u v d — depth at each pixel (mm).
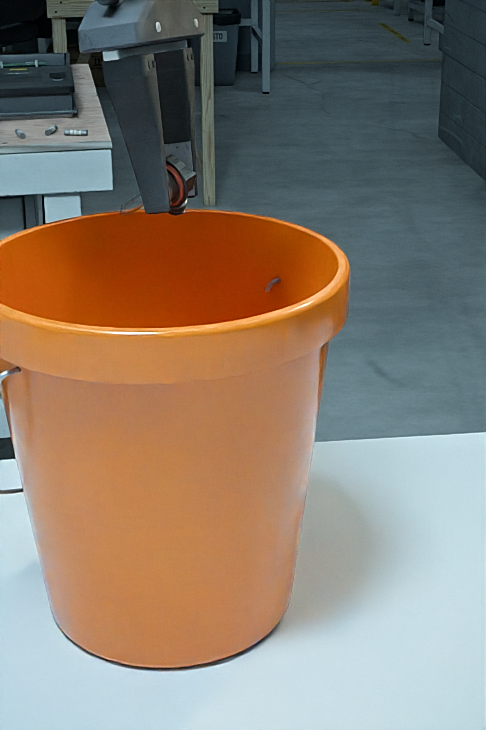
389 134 5564
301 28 8804
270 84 6743
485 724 788
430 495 1066
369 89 6590
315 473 1105
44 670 843
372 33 8554
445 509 1044
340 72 7088
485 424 2783
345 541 997
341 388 2972
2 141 1902
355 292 3607
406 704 807
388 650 861
